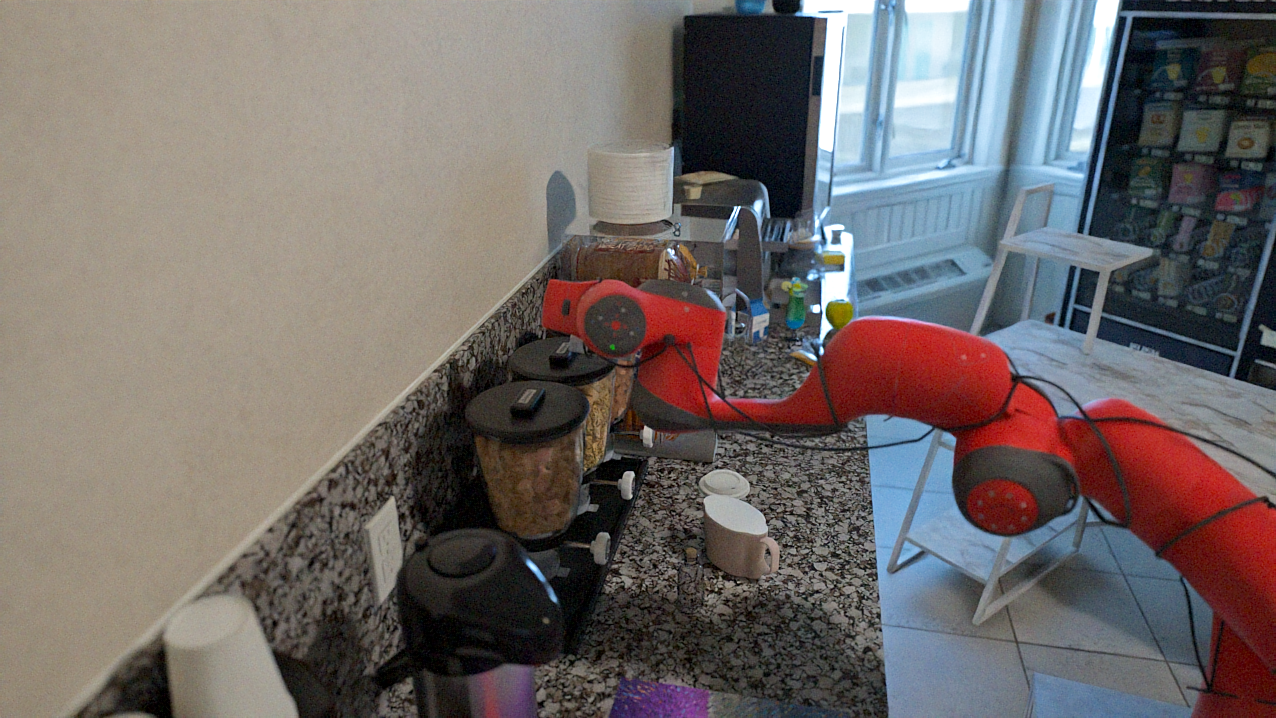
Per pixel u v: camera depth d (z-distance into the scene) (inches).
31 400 22.84
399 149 41.74
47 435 23.41
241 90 30.12
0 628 22.45
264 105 31.42
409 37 41.87
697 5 127.19
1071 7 166.72
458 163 48.68
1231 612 34.21
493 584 32.62
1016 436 35.19
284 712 27.28
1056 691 48.47
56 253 23.25
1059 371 96.44
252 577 31.62
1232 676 37.12
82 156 23.84
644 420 40.81
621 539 56.50
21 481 22.73
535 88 60.63
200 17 27.89
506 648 32.06
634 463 63.92
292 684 29.11
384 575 41.41
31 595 23.29
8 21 21.39
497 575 33.00
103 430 25.28
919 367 35.46
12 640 22.82
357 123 37.79
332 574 37.16
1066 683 49.02
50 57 22.62
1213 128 120.44
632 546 55.78
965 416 35.76
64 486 24.08
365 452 39.19
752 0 106.71
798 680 44.92
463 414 50.24
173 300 27.66
